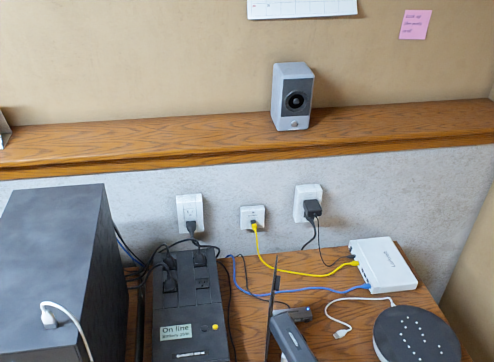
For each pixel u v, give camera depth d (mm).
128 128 1172
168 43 1106
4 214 857
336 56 1194
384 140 1166
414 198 1350
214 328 992
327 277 1250
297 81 1079
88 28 1057
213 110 1237
